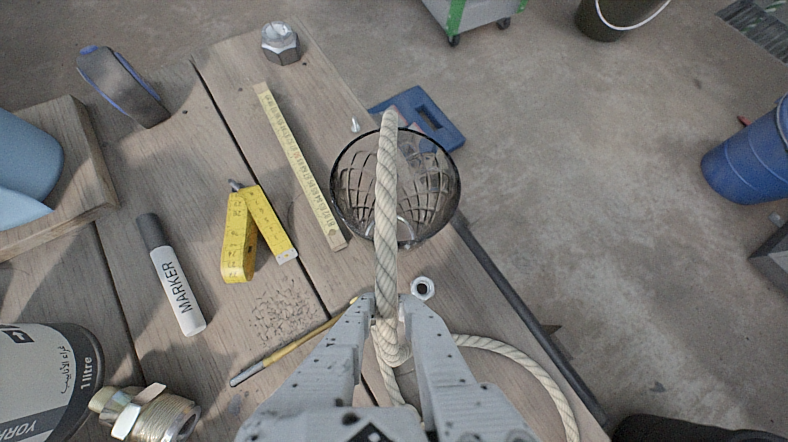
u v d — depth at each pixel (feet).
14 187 0.825
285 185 1.030
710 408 2.372
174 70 1.189
